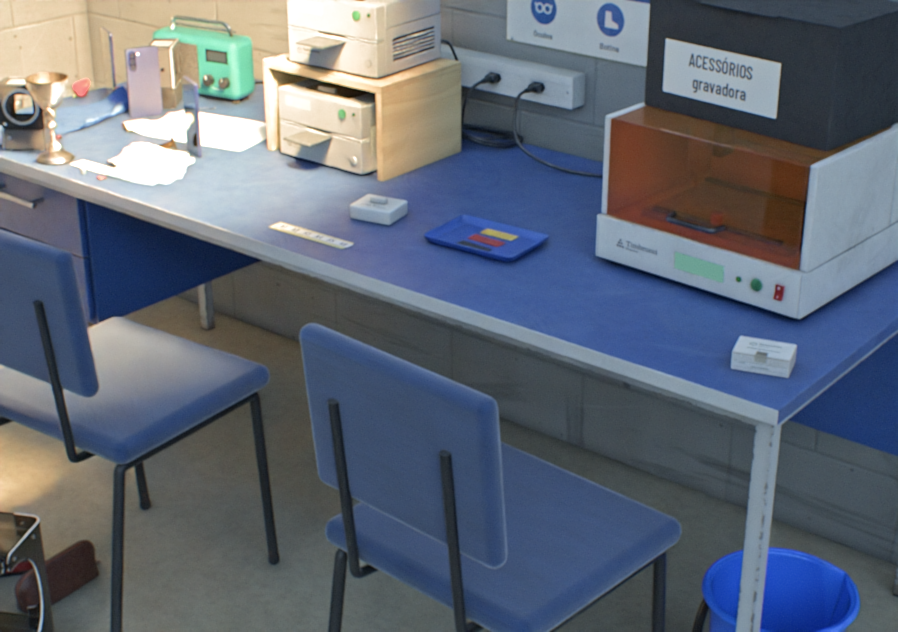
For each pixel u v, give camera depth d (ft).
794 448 10.558
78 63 14.048
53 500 11.037
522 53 10.947
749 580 7.735
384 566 7.662
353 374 7.054
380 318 12.800
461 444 6.696
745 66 8.160
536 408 11.996
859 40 7.862
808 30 7.816
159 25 13.383
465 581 7.410
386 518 7.940
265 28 12.546
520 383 12.018
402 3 10.055
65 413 8.632
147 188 10.021
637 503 8.104
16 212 11.045
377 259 8.893
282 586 10.054
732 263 8.222
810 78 7.893
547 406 11.914
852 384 9.620
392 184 10.129
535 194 9.965
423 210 9.668
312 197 9.880
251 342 13.563
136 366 9.584
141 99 11.468
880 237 8.559
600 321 8.100
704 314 8.195
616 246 8.737
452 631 9.609
